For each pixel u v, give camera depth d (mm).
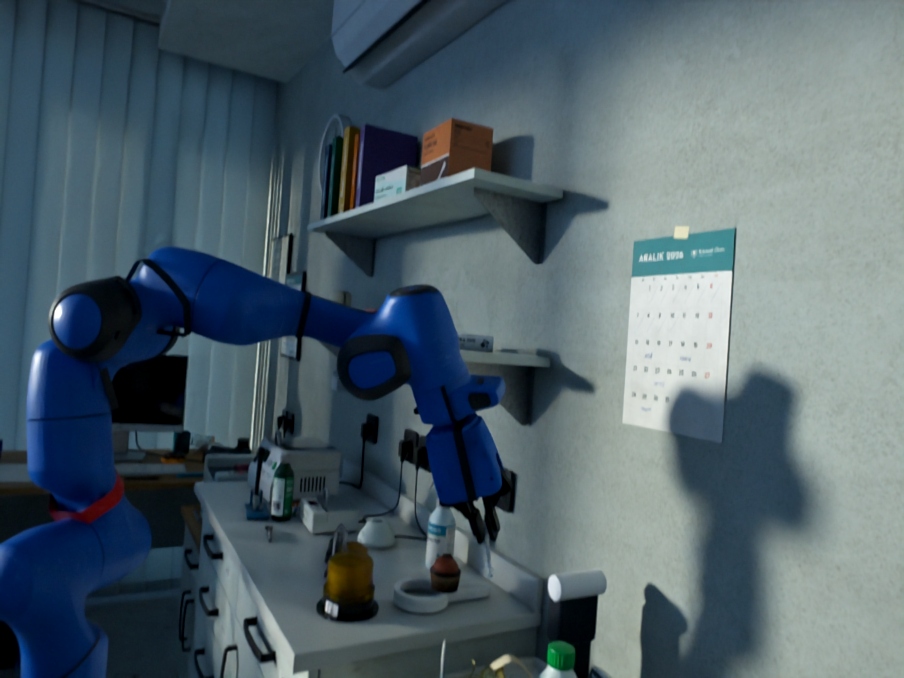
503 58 1583
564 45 1375
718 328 990
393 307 899
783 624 872
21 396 3076
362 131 1885
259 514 1732
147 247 3329
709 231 1016
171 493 3211
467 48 1745
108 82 3211
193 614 2320
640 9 1184
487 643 1260
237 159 3529
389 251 2114
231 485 2053
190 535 2496
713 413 987
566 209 1333
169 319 943
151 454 3077
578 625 1039
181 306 922
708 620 974
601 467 1194
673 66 1106
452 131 1454
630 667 1101
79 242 3166
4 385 3037
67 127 3121
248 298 930
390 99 2192
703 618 982
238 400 3581
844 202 838
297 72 3284
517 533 1406
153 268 918
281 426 3066
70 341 872
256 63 3224
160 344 1008
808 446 858
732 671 934
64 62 3109
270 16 2704
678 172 1081
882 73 807
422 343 893
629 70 1199
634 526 1114
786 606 870
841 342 830
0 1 2976
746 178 967
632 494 1123
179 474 2714
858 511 798
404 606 1254
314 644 1096
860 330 810
